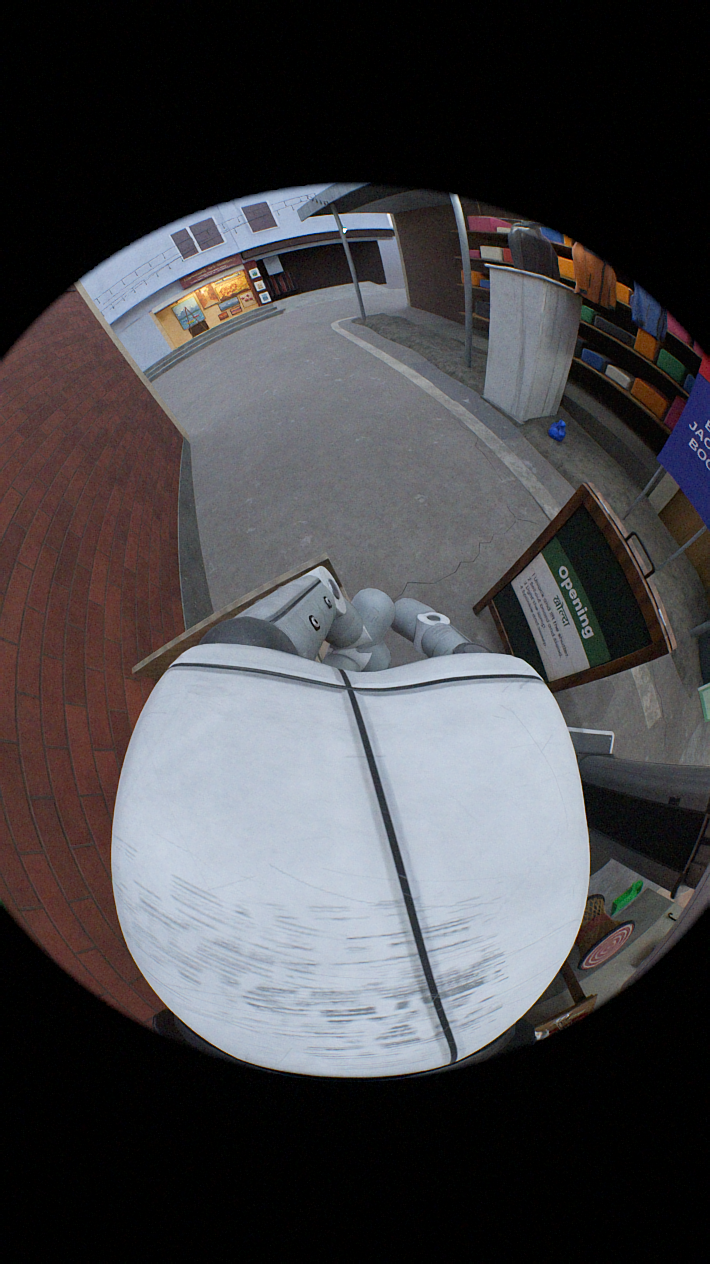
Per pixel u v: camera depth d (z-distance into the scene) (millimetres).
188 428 2006
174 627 1023
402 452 1492
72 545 536
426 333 1817
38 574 384
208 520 1601
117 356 690
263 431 1749
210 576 1486
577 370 1260
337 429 1626
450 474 1406
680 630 816
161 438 1354
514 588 882
